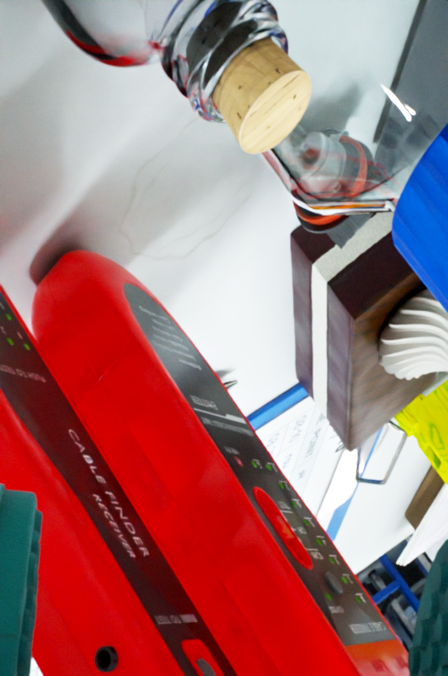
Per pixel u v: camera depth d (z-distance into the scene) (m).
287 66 0.206
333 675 0.324
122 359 0.365
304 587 0.332
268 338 0.548
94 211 0.396
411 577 5.710
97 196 0.391
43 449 0.313
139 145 0.387
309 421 0.639
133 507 0.335
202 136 0.407
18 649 0.115
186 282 0.466
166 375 0.359
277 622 0.332
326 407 0.577
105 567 0.298
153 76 0.368
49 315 0.382
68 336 0.376
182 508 0.350
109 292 0.373
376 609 0.372
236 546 0.339
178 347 0.388
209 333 0.507
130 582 0.303
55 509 0.303
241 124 0.207
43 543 0.303
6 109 0.336
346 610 0.348
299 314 0.538
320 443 0.673
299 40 0.405
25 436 0.310
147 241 0.428
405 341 0.489
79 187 0.382
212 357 0.524
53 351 0.377
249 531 0.338
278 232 0.487
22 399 0.323
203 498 0.348
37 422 0.321
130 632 0.291
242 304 0.509
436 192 0.244
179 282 0.462
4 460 0.308
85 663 0.294
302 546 0.353
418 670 0.144
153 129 0.386
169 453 0.354
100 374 0.369
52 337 0.379
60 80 0.342
